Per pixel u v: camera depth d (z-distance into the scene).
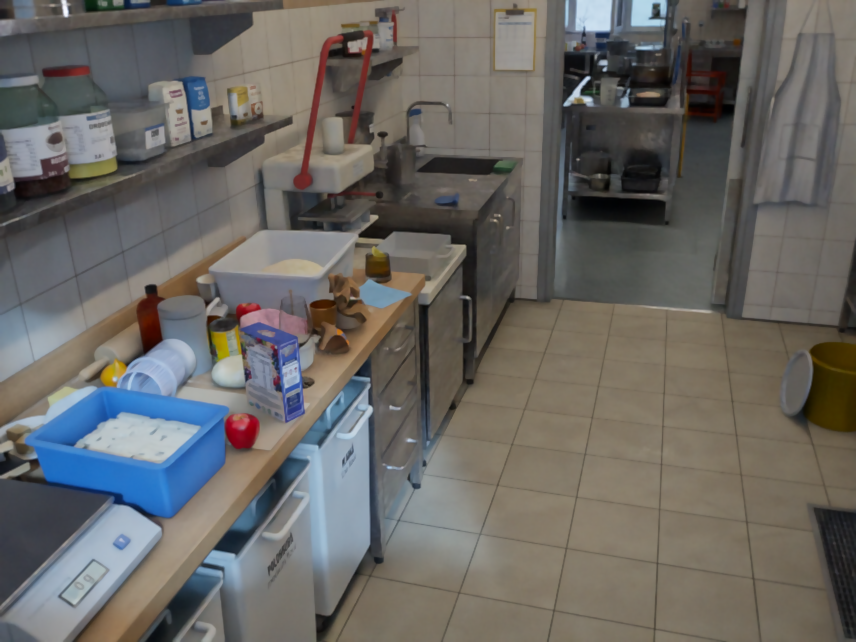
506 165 4.188
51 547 1.299
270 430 1.796
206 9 2.076
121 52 2.171
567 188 6.293
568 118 6.080
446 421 3.512
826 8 3.772
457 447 3.316
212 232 2.717
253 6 2.308
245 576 1.704
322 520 2.137
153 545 1.414
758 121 4.051
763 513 2.861
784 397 3.562
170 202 2.463
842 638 2.307
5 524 1.357
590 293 4.887
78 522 1.359
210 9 2.094
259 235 2.700
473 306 3.658
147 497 1.495
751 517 2.842
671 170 6.013
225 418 1.849
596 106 5.961
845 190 4.063
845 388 3.269
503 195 4.019
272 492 2.048
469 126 4.492
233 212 2.840
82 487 1.546
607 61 9.715
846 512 2.853
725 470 3.116
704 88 10.431
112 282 2.231
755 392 3.691
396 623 2.412
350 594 2.531
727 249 4.520
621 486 3.036
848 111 3.917
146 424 1.673
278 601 1.896
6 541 1.314
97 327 2.138
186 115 2.185
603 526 2.817
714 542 2.722
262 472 1.666
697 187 7.259
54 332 2.027
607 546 2.717
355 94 3.846
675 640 2.322
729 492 2.983
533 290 4.770
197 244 2.634
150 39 2.288
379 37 3.699
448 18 4.293
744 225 4.272
